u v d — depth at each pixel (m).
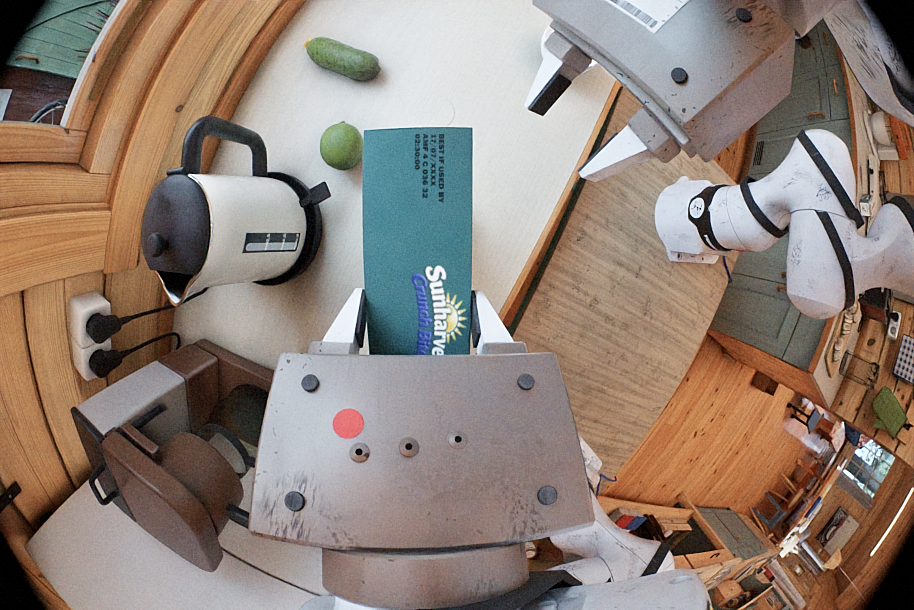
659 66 0.070
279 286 0.445
